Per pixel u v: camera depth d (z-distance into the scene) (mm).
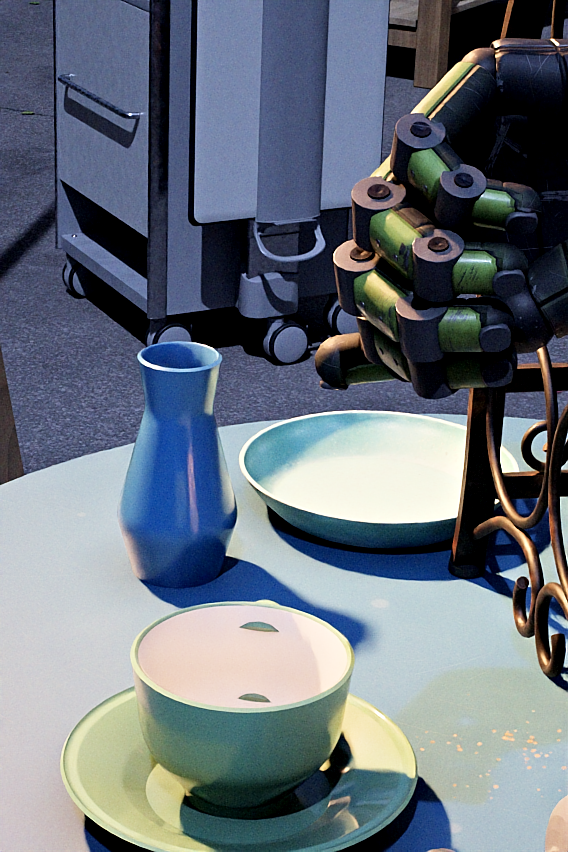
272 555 970
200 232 3199
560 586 818
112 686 846
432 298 517
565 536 1002
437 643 891
